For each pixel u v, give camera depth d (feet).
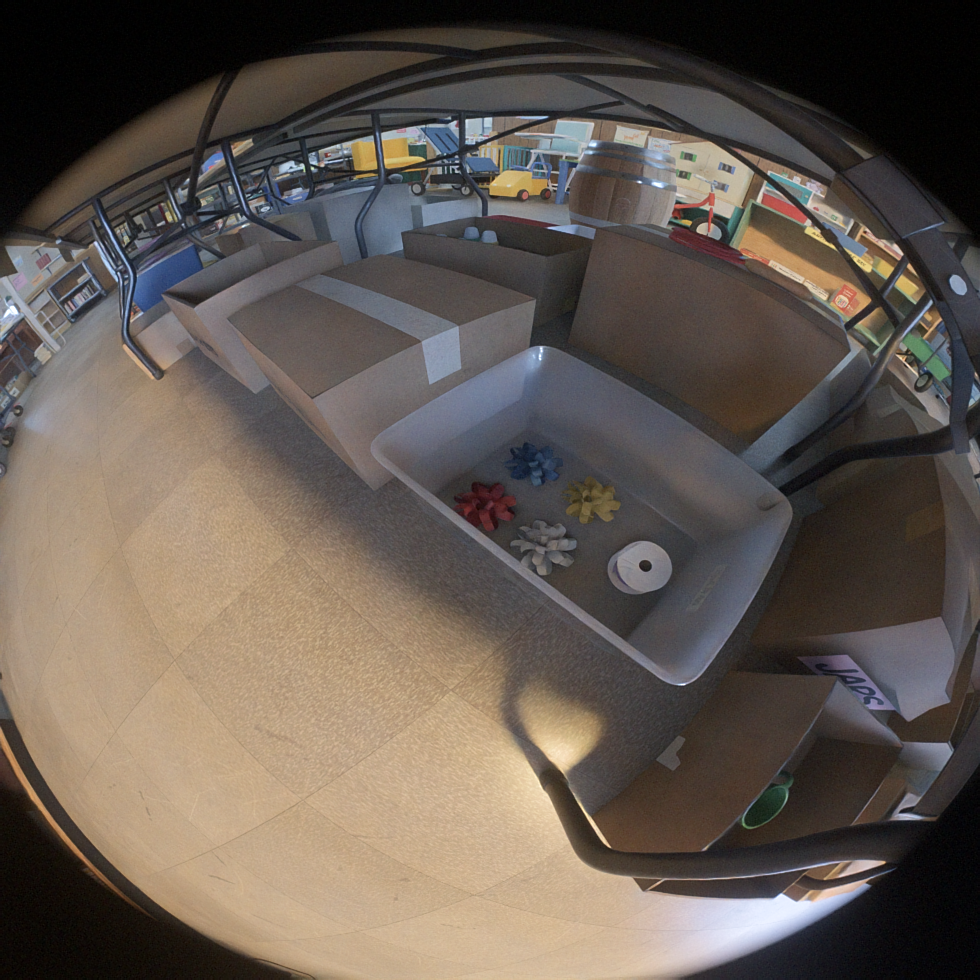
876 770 0.399
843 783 0.507
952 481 0.545
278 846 0.704
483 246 1.721
